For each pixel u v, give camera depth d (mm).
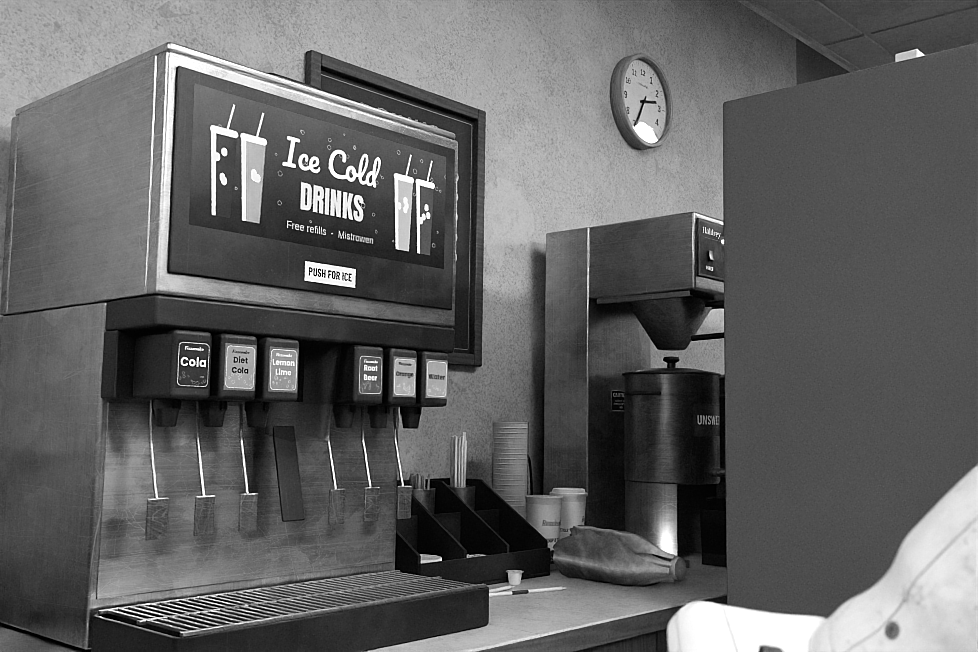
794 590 1731
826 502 1705
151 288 1378
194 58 1441
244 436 1620
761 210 1831
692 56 3553
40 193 1636
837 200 1737
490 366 2686
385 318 1674
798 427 1749
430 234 1751
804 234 1772
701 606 399
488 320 2690
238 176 1468
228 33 2138
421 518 2152
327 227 1584
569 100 3010
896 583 366
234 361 1442
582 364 2673
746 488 1806
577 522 2440
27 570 1552
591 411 2660
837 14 4013
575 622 1719
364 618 1476
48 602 1497
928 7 3925
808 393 1742
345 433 1772
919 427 1614
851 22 4091
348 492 1770
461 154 2641
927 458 1602
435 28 2603
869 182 1702
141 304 1393
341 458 1763
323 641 1419
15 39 1810
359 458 1793
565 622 1717
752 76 3877
